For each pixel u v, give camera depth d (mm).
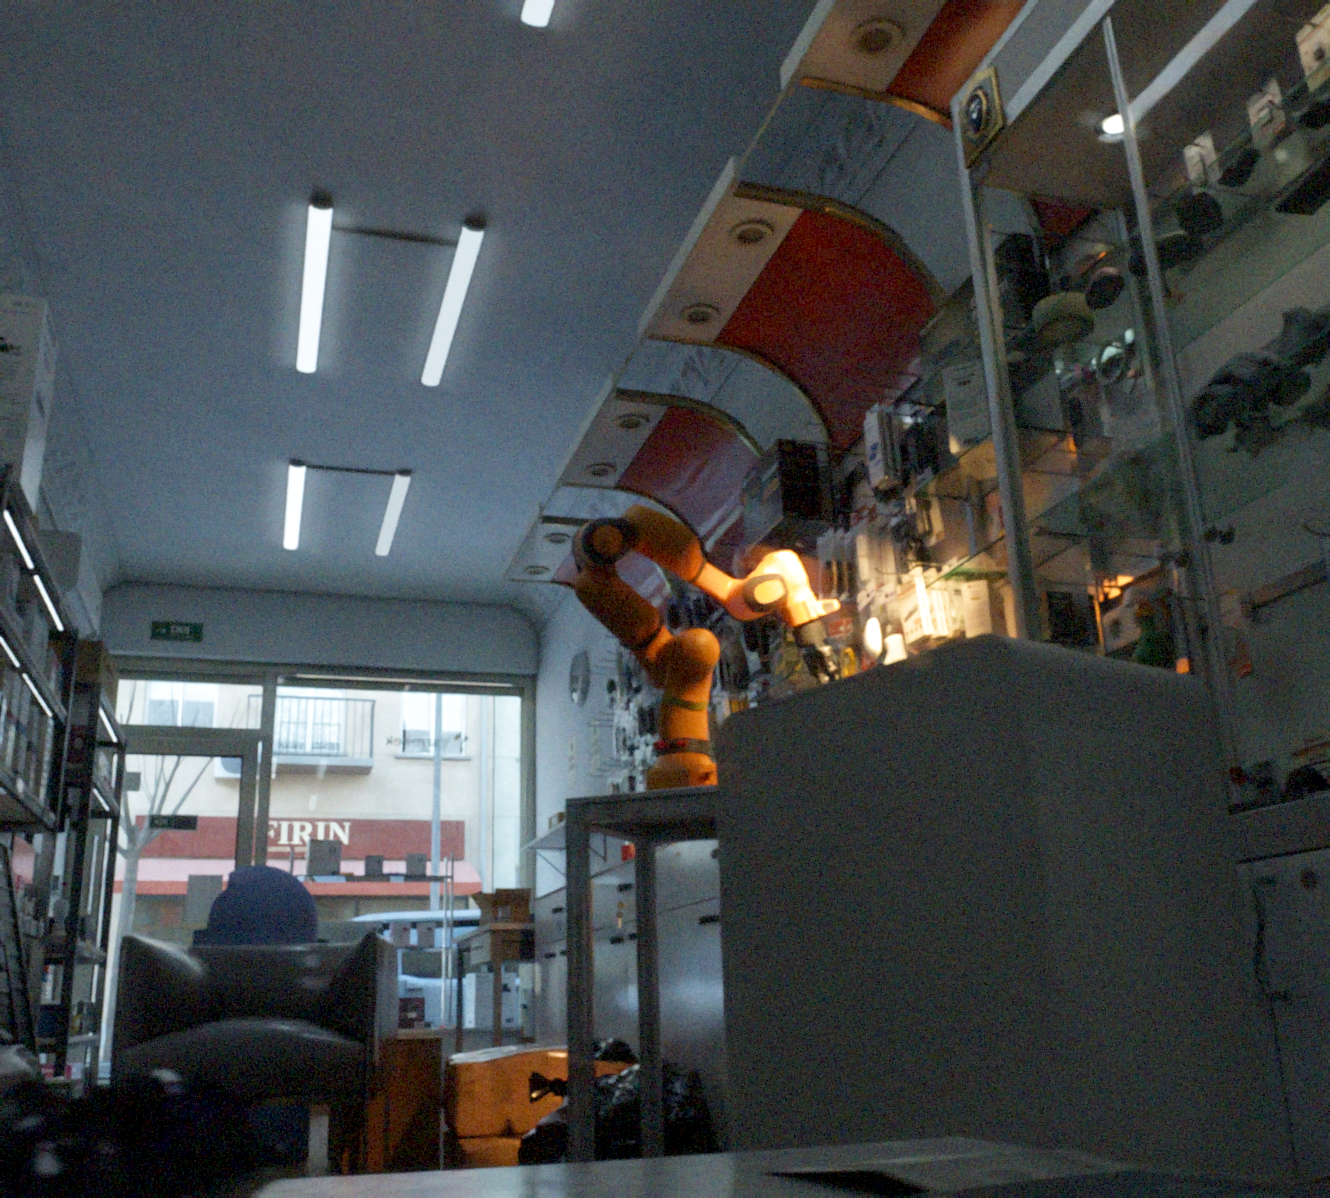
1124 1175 227
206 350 5073
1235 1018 1414
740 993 1621
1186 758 1492
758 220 3327
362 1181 409
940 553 3309
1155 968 1344
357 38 3473
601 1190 375
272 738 7772
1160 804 1429
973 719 1382
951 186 3410
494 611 8338
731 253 3470
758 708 1683
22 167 3936
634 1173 411
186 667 7737
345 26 3429
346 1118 4111
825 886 1527
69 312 4760
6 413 3212
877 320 3551
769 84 3709
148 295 4671
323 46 3497
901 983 1405
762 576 2955
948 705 1414
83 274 4521
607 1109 3049
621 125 3864
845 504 3815
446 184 4111
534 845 7056
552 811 7643
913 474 3126
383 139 3886
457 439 5945
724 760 1724
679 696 2850
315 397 5494
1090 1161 353
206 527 6892
